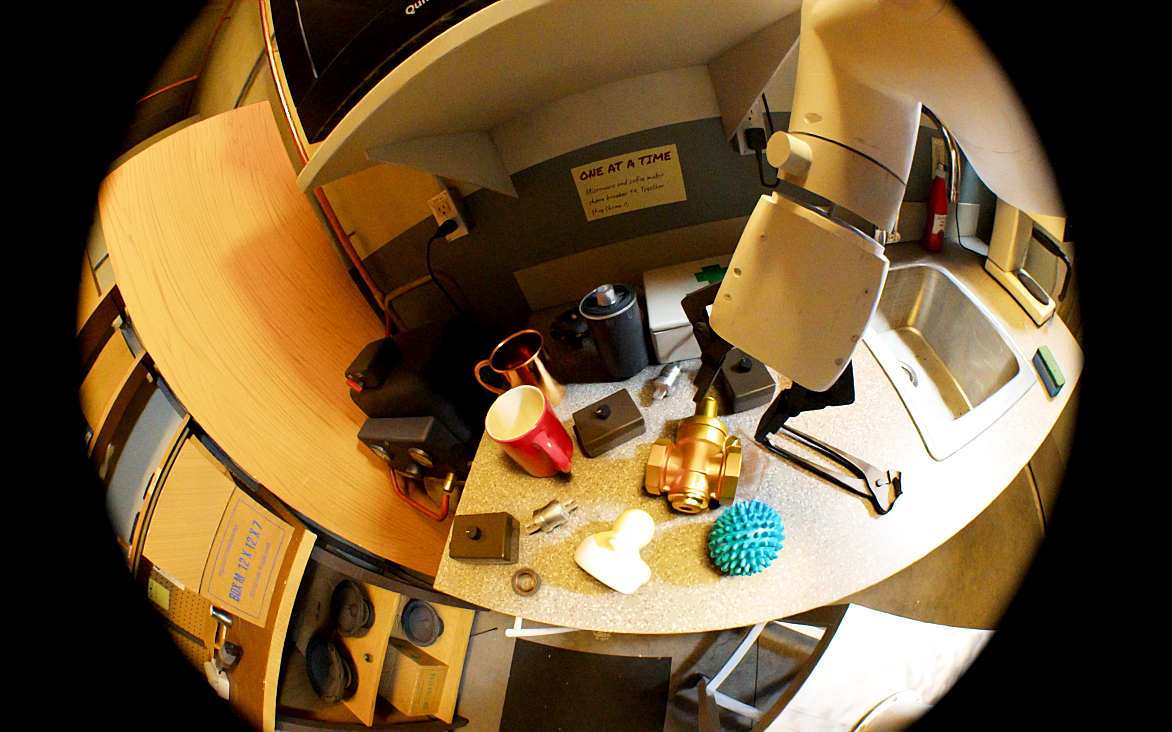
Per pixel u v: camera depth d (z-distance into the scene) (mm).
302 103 114
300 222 482
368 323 703
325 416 521
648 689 477
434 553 708
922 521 107
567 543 268
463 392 538
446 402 488
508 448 296
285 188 419
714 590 182
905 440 177
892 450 181
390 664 450
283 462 377
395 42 99
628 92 376
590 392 433
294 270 475
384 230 592
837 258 105
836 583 128
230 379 291
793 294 132
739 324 167
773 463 252
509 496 336
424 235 597
